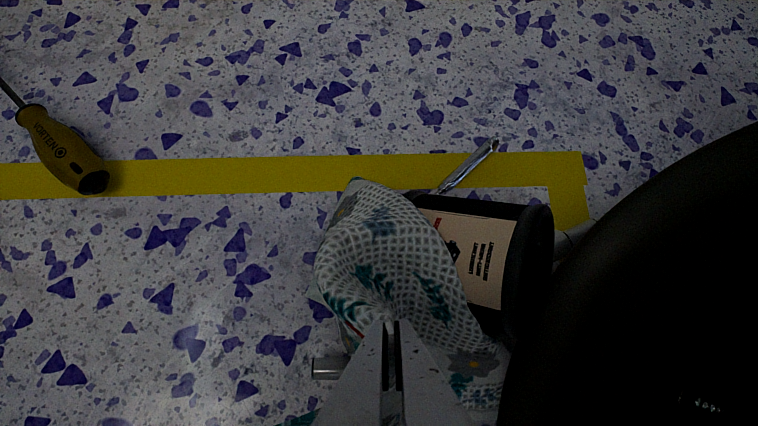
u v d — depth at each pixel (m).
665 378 0.308
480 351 0.282
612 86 0.422
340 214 0.302
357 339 0.246
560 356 0.294
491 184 0.382
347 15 0.432
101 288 0.338
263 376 0.325
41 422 0.307
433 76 0.414
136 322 0.332
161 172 0.370
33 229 0.350
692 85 0.428
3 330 0.324
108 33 0.412
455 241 0.260
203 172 0.372
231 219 0.361
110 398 0.314
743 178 0.252
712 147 0.260
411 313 0.278
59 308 0.332
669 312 0.304
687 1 0.462
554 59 0.428
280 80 0.405
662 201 0.283
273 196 0.369
